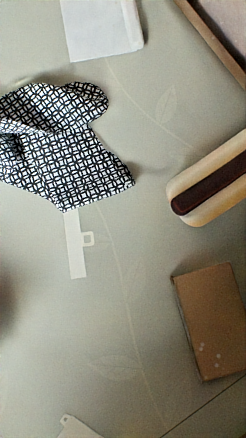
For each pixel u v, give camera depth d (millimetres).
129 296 546
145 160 583
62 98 582
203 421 514
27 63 616
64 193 565
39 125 589
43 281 551
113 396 521
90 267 554
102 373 527
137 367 528
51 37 624
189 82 607
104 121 596
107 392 522
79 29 624
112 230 564
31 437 513
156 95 603
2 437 514
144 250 558
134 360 530
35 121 591
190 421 514
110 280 551
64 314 542
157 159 584
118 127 594
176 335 535
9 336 538
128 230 564
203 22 627
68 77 611
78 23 626
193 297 518
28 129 572
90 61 616
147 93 604
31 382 526
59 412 518
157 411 517
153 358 530
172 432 512
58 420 517
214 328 510
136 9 617
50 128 588
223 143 587
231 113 596
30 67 615
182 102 600
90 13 629
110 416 517
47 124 590
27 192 576
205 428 513
